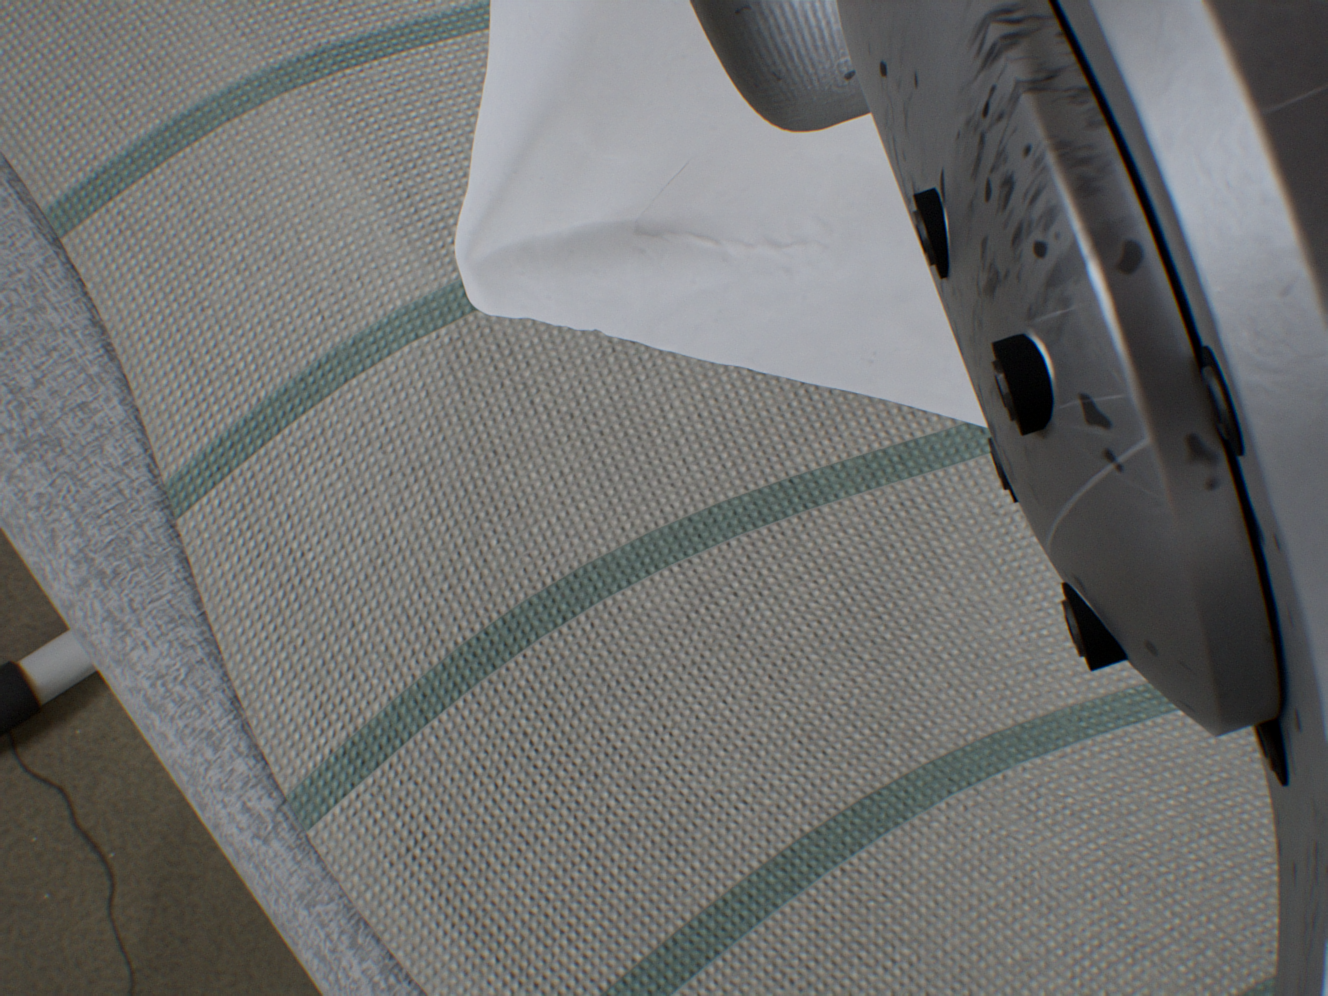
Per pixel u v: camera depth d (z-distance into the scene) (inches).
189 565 16.14
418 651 15.81
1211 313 4.71
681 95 16.23
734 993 14.87
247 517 16.22
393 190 17.25
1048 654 15.78
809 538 16.14
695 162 16.75
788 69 11.41
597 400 16.56
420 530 16.16
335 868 15.22
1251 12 4.67
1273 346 4.63
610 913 15.08
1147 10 4.82
